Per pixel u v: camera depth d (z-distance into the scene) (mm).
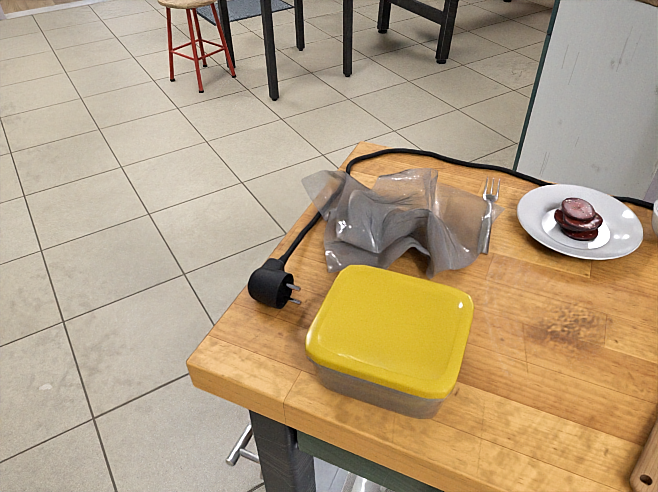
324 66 3170
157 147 2502
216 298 1771
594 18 1400
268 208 2136
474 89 2913
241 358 487
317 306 534
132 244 1983
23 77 3113
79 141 2553
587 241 594
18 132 2627
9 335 1666
